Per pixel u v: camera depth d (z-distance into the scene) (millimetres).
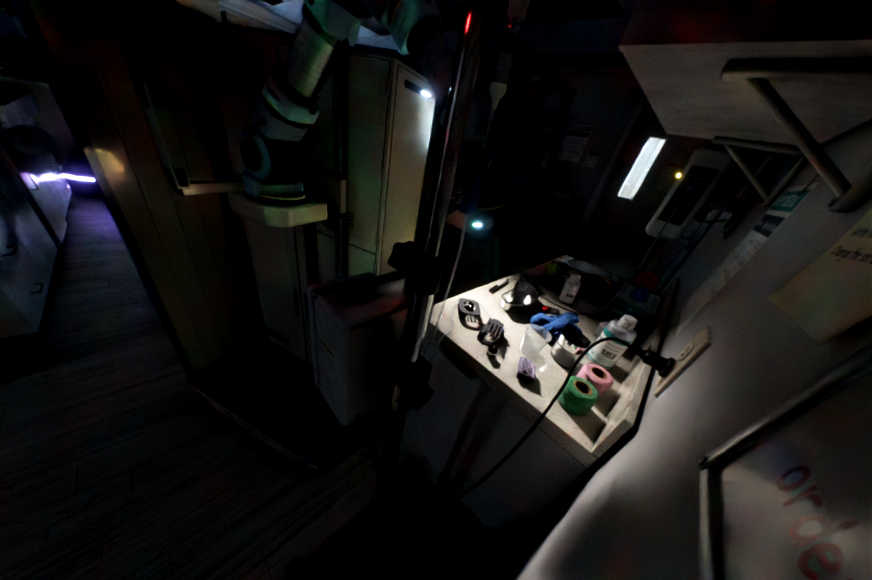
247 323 1340
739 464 153
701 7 245
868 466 96
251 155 591
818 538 96
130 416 1146
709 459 172
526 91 3677
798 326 204
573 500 447
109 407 1159
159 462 1032
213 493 986
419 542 988
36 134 1653
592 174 3392
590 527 312
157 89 575
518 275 1036
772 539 110
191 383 1166
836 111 321
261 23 4396
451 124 185
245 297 1273
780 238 365
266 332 1367
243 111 823
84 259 1955
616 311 895
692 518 174
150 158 810
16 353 1274
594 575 236
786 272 282
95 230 2308
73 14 609
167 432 1123
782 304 233
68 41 617
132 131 757
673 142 2859
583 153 3402
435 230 226
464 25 159
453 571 940
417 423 848
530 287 894
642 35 276
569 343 588
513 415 546
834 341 163
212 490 993
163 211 884
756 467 141
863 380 119
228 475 1041
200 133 896
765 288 303
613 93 3044
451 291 2691
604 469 405
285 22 4583
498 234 494
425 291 250
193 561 838
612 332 602
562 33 2821
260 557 874
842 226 240
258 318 1338
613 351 611
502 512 657
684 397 310
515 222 3893
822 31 207
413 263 242
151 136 795
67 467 965
